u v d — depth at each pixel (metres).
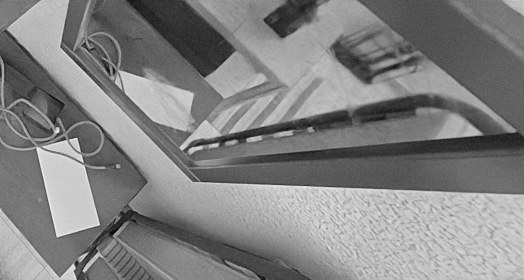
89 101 0.899
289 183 0.395
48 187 0.912
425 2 0.179
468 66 0.184
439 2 0.175
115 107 0.768
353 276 0.475
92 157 0.942
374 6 0.199
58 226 0.887
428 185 0.254
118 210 0.908
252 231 0.647
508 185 0.210
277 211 0.516
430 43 0.190
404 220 0.330
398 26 0.197
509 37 0.166
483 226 0.270
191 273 0.709
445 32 0.182
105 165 0.938
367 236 0.390
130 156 0.963
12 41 1.020
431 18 0.182
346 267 0.473
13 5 0.593
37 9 0.720
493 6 0.170
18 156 0.931
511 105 0.181
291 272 0.479
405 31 0.196
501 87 0.179
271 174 0.411
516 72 0.171
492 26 0.167
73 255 0.872
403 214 0.325
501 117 0.189
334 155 0.318
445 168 0.235
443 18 0.178
